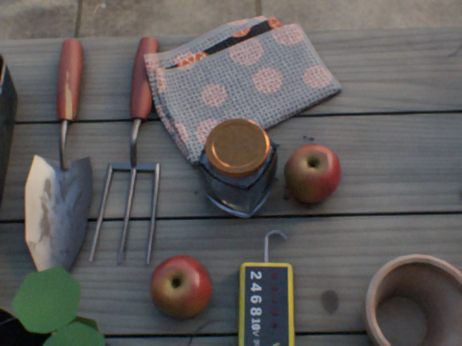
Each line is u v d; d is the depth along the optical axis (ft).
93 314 1.851
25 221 2.011
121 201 2.011
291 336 1.727
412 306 1.797
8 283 1.905
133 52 2.274
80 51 2.208
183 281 1.701
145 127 2.130
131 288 1.882
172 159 2.071
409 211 1.956
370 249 1.905
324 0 5.888
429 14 5.762
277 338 1.721
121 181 2.043
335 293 1.849
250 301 1.770
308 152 1.856
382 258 1.891
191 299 1.683
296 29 2.269
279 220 1.959
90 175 2.013
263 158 1.683
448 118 2.097
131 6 5.952
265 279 1.797
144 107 2.078
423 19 5.739
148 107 2.093
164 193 2.017
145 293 1.873
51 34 5.834
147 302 1.861
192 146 2.040
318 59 2.206
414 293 1.767
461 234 1.914
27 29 5.873
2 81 1.969
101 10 5.945
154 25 5.838
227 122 1.737
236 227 1.955
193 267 1.725
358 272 1.875
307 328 1.807
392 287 1.735
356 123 2.103
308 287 1.861
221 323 1.824
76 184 2.032
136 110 2.068
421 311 1.790
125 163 2.050
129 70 2.239
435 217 1.942
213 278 1.885
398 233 1.924
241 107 2.116
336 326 1.806
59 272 0.688
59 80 2.132
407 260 1.600
